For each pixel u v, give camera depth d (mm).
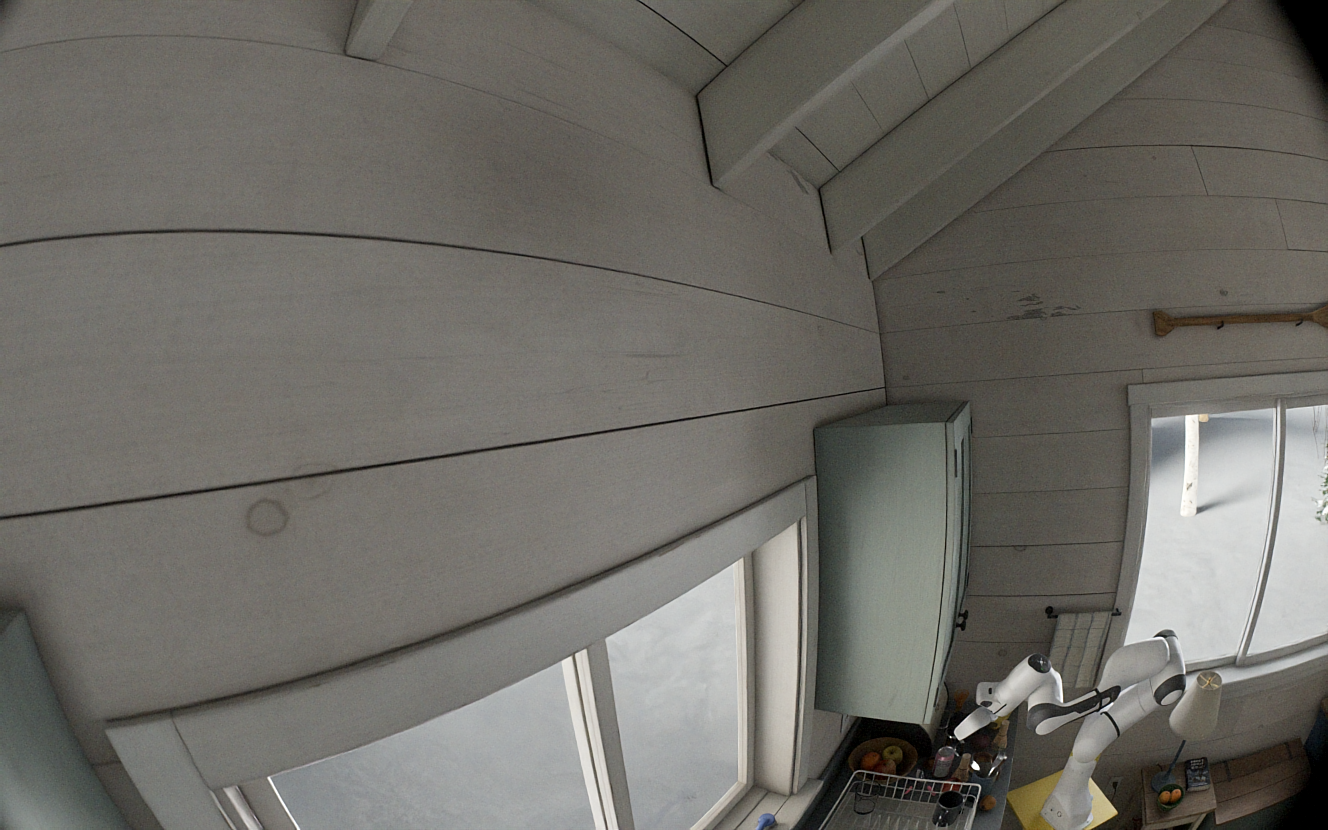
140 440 229
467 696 406
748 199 947
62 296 168
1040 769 1214
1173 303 927
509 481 490
